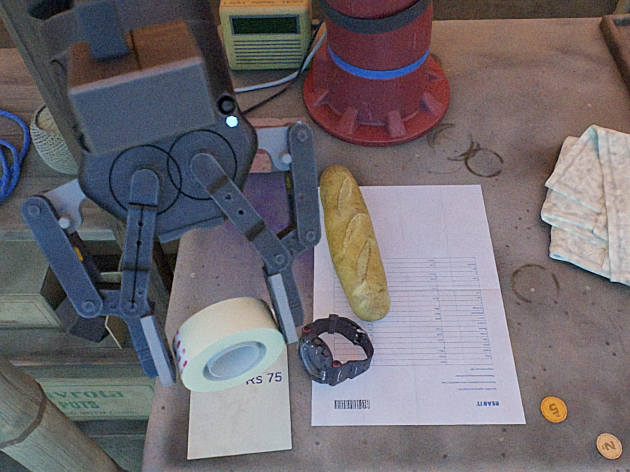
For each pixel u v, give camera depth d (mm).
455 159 782
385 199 745
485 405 592
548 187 752
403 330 641
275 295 297
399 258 694
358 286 630
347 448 572
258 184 764
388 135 794
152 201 266
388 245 705
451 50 911
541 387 603
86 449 483
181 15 245
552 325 642
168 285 811
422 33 729
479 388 602
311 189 291
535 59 895
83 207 722
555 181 732
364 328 643
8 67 876
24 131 790
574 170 740
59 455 446
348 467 562
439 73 859
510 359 620
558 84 862
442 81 854
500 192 749
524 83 865
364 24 690
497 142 798
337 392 603
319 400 598
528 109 834
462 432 578
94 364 997
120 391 1174
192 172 268
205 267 693
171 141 272
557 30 934
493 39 924
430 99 816
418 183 760
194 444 575
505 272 682
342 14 691
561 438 573
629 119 819
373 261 645
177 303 667
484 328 641
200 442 576
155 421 590
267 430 581
